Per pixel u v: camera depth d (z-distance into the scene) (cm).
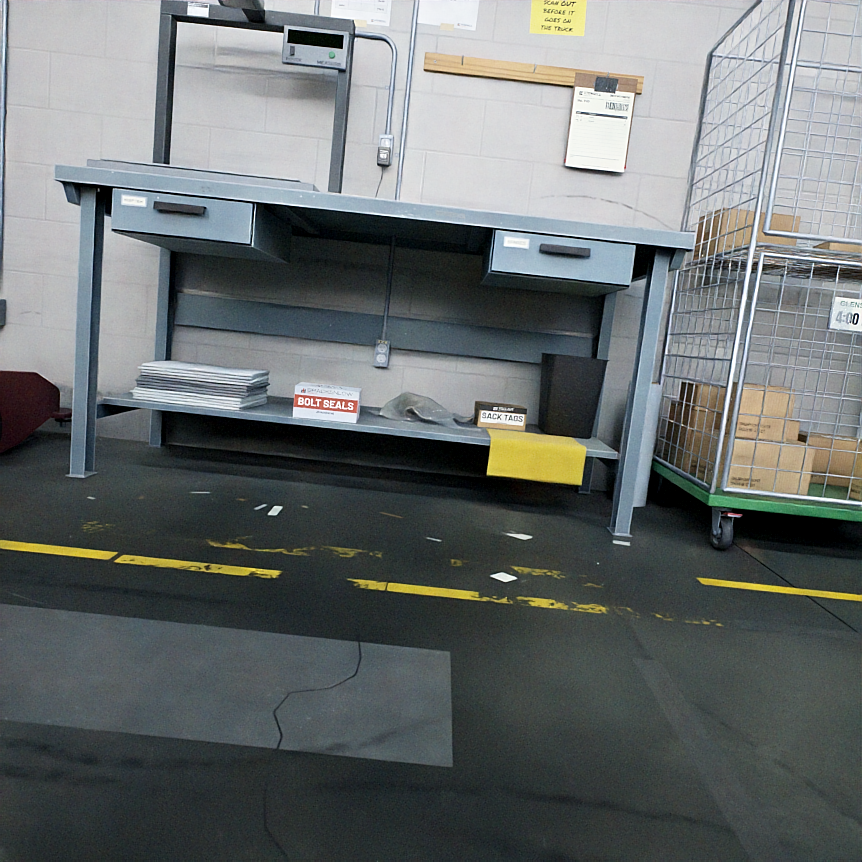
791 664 136.5
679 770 97.1
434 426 240.9
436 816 82.5
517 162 270.9
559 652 130.6
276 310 277.0
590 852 79.3
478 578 166.1
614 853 79.6
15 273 278.5
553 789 89.9
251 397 237.6
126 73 268.1
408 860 75.2
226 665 112.4
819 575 199.5
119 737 90.9
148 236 207.7
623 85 263.7
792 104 267.1
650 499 280.6
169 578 145.7
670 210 272.7
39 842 72.2
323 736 96.0
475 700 110.0
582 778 92.9
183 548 164.7
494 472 226.0
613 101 264.4
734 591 177.1
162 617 127.2
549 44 265.1
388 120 267.4
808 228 273.0
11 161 272.8
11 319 280.9
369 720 101.1
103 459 246.8
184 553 161.5
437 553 181.7
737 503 210.4
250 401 238.7
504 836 80.4
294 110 269.2
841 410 282.3
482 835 80.2
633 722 108.5
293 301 278.8
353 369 282.1
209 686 105.6
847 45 264.1
